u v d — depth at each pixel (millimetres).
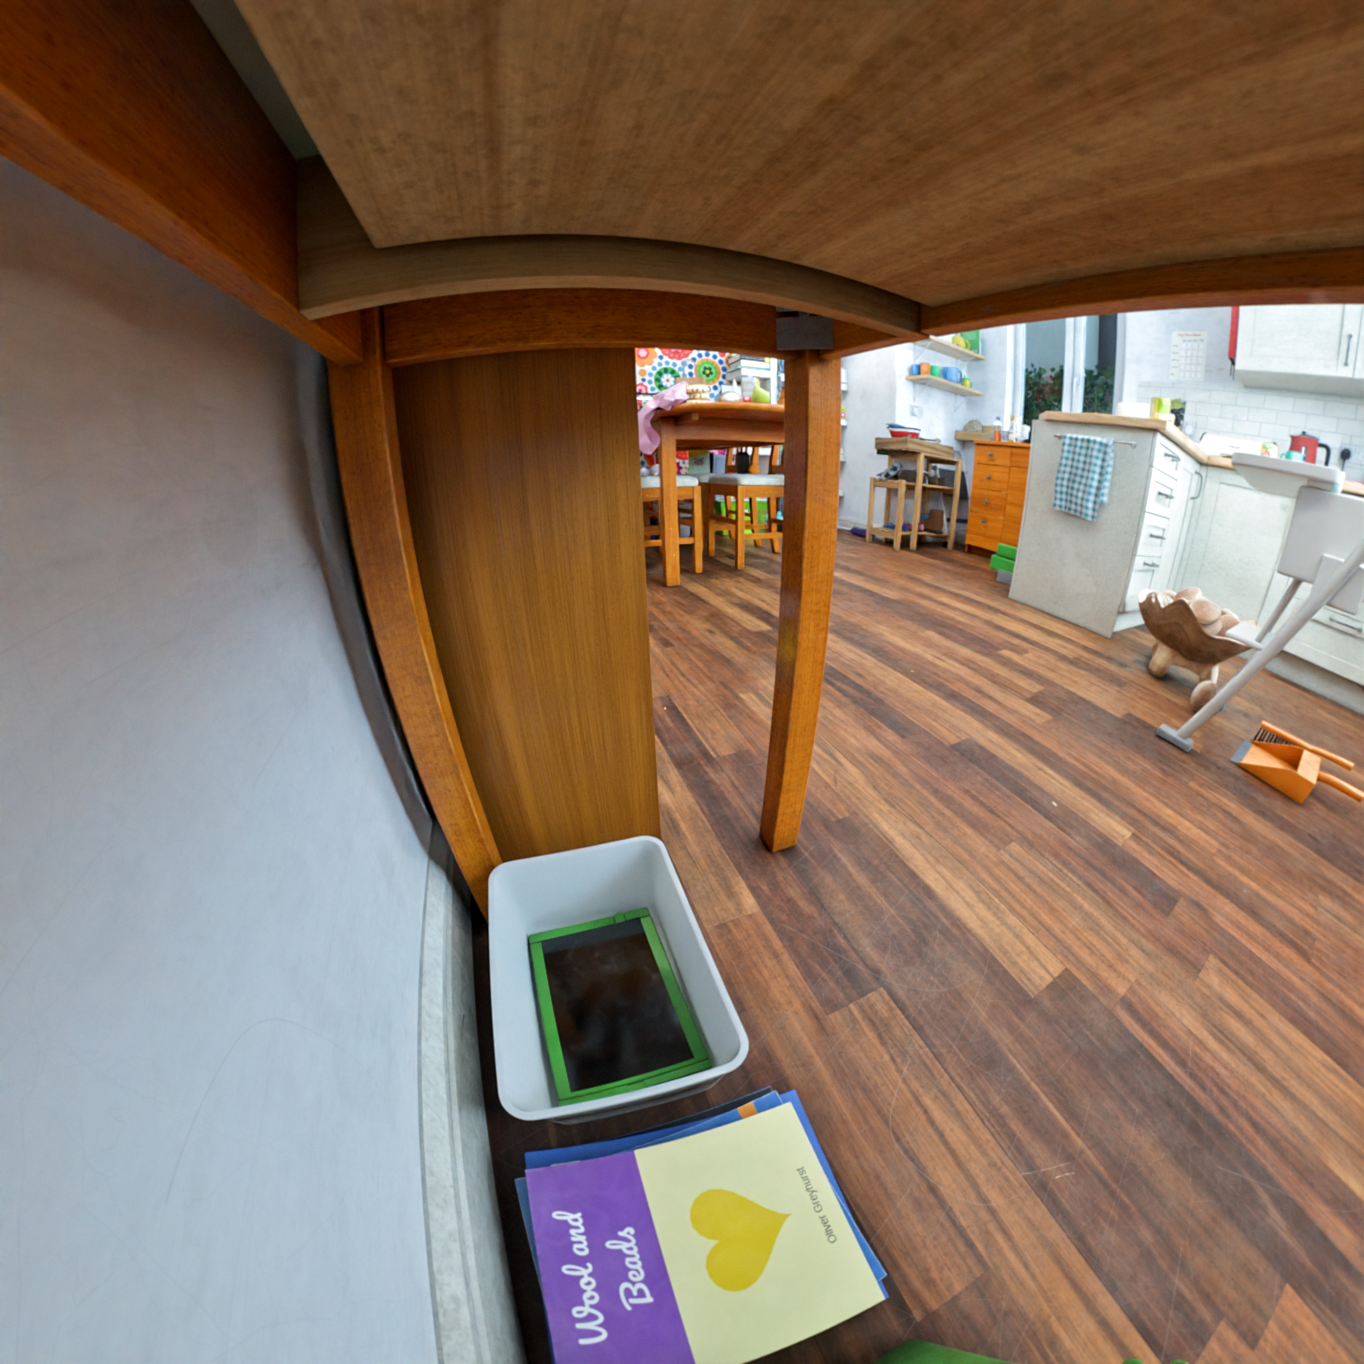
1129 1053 267
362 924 271
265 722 210
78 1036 50
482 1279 151
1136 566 1224
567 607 450
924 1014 381
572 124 79
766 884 573
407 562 320
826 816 682
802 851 621
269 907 172
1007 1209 188
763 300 214
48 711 69
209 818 145
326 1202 106
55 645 73
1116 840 537
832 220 137
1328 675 825
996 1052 322
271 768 208
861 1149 270
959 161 80
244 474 193
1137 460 1079
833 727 911
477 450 355
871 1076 332
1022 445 2221
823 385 355
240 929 144
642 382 2920
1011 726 872
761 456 3341
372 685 410
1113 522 1252
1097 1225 147
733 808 713
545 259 165
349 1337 63
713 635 1400
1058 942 416
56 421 63
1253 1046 203
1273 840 426
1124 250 91
